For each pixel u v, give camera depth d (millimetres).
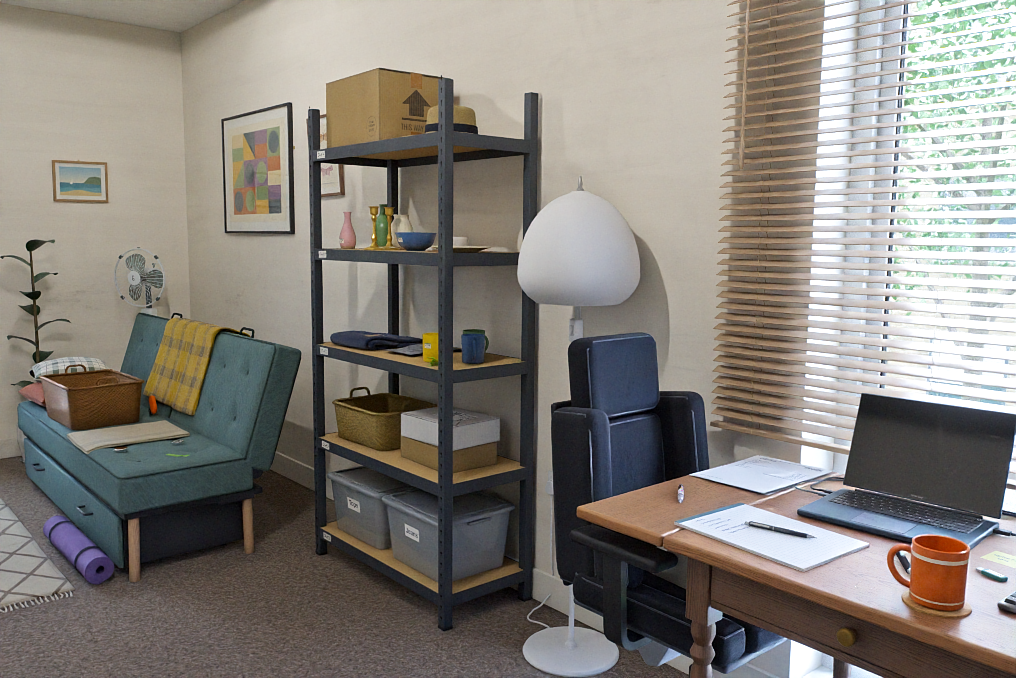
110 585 3137
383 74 2941
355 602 3013
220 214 5034
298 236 4291
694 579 1615
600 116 2668
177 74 5329
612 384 2088
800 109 2102
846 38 2022
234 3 4635
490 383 3187
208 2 4620
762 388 2239
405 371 2866
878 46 1958
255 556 3435
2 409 4871
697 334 2441
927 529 1630
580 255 2340
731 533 1622
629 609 1832
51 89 4876
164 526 3282
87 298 5111
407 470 2921
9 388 4884
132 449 3456
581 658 2590
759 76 2230
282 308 4489
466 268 3249
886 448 1858
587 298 2377
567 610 2926
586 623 2858
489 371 2818
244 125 4657
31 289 4909
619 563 1778
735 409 2360
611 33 2609
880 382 1994
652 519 1718
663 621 1762
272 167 4430
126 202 5204
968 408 1768
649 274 2562
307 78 4103
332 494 4177
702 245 2406
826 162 2155
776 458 2272
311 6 4023
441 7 3253
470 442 2914
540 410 2982
